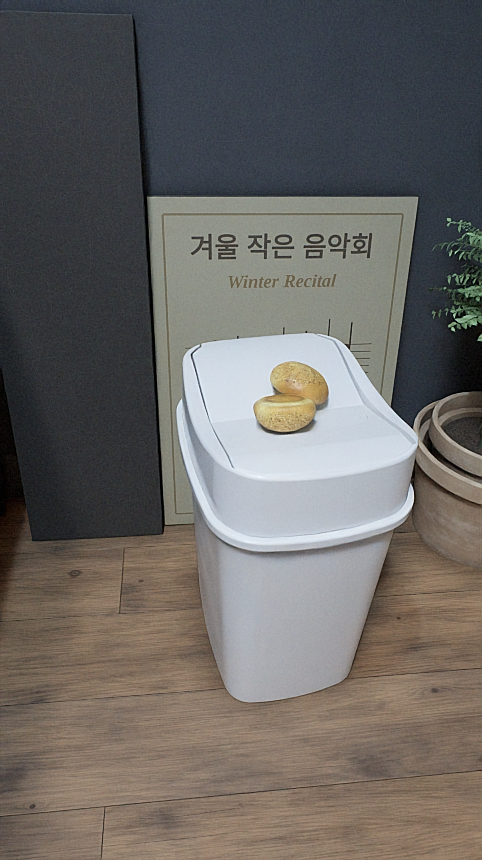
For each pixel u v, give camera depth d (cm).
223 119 86.0
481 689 90.3
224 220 92.3
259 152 89.1
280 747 82.6
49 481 106.2
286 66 83.0
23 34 76.6
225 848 72.7
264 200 91.6
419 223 97.8
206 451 66.0
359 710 87.2
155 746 82.2
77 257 89.6
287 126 87.4
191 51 80.8
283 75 83.6
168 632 96.8
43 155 83.0
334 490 62.4
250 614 74.1
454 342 111.8
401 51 83.3
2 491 120.1
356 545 69.3
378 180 93.2
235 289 97.1
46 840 72.8
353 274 98.0
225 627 79.0
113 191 86.0
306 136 88.5
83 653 93.4
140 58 80.7
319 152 89.9
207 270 95.3
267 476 60.5
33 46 77.3
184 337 99.8
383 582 106.3
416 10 80.7
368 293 99.7
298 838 73.7
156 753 81.5
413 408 119.8
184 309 97.7
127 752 81.5
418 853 72.8
